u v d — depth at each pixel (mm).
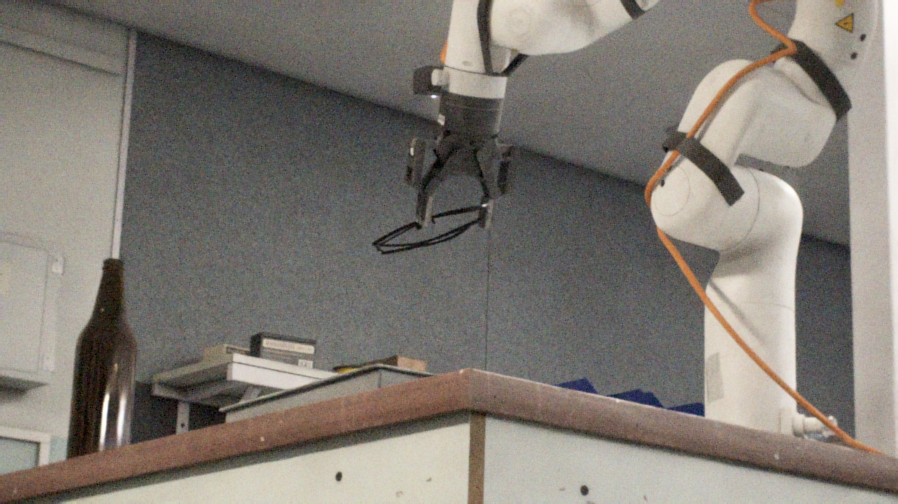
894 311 3591
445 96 2261
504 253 5657
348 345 5222
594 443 1664
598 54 5036
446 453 1593
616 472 1674
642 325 5973
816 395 6447
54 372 4511
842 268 6667
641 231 6051
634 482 1686
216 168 5053
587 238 5891
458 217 5567
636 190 6072
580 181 5918
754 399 1979
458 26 2238
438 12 4800
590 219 5915
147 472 1946
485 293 5579
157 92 4979
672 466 1720
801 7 2010
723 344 2008
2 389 4539
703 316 6161
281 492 1771
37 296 4519
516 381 1603
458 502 1568
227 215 5047
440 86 2325
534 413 1609
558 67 5135
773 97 1974
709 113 1979
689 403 6043
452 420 1595
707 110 1978
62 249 4586
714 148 1978
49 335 4520
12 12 4749
